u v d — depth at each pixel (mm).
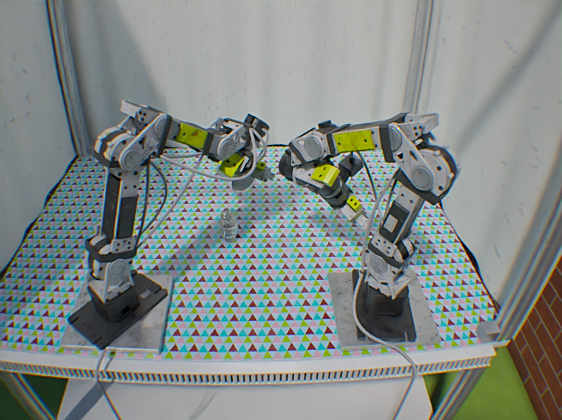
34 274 1018
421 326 892
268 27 1349
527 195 835
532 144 806
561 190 656
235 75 1444
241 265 1073
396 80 1463
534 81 788
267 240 1155
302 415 1267
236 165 973
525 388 1534
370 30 1353
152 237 1155
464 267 1070
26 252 1085
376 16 1324
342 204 972
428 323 899
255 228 1196
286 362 844
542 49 743
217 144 907
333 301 955
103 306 850
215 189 1355
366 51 1396
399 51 1400
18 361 801
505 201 931
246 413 1270
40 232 1159
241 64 1425
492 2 897
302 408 1288
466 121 1101
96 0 1248
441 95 1273
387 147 708
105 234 826
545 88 743
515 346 1649
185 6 1288
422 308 935
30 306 928
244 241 1150
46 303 941
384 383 1360
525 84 829
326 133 806
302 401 1309
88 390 1300
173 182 1386
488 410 1476
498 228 961
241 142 988
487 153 1008
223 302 971
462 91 1140
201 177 1413
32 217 1196
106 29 1305
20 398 977
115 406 1261
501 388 1553
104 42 1333
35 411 1015
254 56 1403
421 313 923
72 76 1359
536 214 811
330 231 1190
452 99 1222
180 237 1158
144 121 742
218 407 1285
